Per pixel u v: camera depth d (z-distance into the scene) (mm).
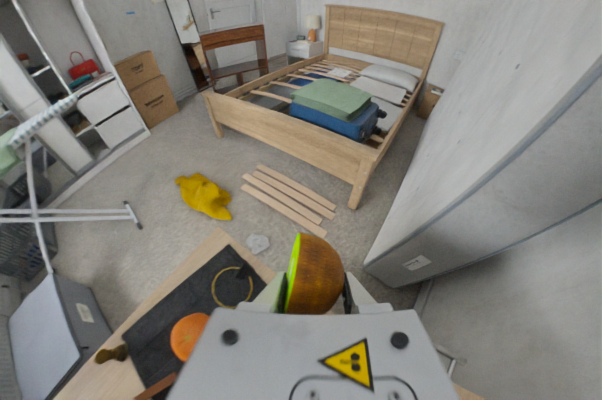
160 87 1832
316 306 95
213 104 1436
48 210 719
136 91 1633
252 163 1519
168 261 1018
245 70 1951
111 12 1257
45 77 1057
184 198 1260
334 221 1187
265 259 1044
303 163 1507
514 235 320
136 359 188
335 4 1911
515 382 199
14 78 670
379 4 1655
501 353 272
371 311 79
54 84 1154
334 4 1917
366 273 980
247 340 55
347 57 2313
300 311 95
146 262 1005
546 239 308
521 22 345
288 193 1300
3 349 390
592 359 105
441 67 1738
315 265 98
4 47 531
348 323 60
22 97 767
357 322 60
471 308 465
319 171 1452
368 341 52
